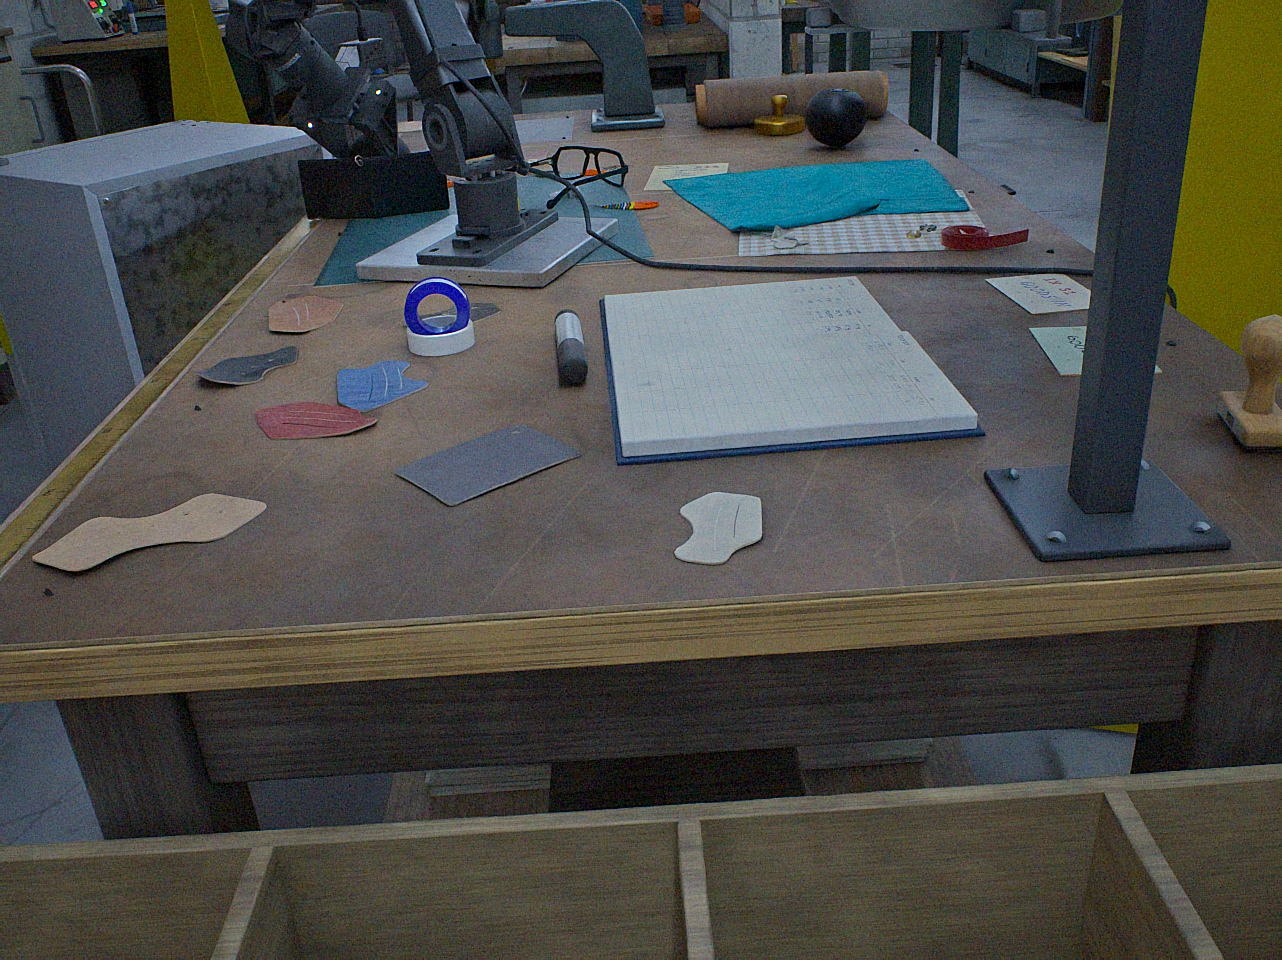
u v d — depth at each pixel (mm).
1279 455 683
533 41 3295
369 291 1111
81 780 1809
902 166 1463
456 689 675
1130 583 580
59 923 604
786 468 708
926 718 693
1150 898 530
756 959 628
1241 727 687
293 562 640
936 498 661
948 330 912
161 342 1900
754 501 662
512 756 698
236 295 1126
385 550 646
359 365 924
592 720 687
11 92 3436
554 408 817
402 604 593
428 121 1131
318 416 827
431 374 895
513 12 1798
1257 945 634
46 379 2072
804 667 674
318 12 6292
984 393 794
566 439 768
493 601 591
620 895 604
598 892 603
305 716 681
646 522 657
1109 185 560
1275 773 584
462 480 715
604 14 1803
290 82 1380
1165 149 535
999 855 599
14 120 3444
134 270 1834
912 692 684
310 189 1383
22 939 609
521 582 606
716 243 1190
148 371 1893
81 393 2009
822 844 592
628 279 1093
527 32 1812
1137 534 599
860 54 3294
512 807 1407
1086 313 928
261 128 2137
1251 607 589
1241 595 585
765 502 670
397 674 594
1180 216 1415
